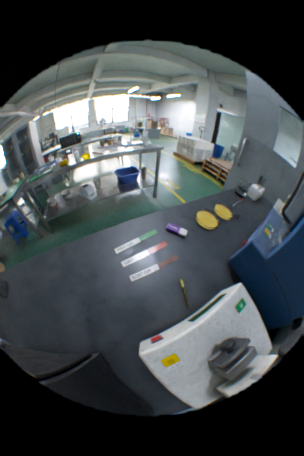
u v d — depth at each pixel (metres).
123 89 4.611
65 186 2.136
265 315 0.134
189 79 1.900
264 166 0.535
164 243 0.321
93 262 0.279
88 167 2.730
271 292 0.133
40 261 0.259
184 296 0.233
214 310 0.139
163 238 0.332
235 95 1.656
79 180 2.261
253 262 0.189
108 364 0.119
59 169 0.868
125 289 0.242
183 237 0.336
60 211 1.269
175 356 0.093
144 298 0.231
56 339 0.131
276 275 0.126
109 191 1.512
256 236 0.193
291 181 0.333
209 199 0.463
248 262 0.203
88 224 1.467
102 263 0.279
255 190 0.470
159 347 0.107
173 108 5.644
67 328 0.161
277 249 0.129
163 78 2.423
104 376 0.071
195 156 2.824
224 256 0.295
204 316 0.138
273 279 0.133
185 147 2.935
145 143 1.160
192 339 0.111
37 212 1.023
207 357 0.083
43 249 1.176
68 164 0.928
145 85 3.749
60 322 0.166
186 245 0.319
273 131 0.263
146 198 1.822
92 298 0.221
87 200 1.394
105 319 0.194
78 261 0.276
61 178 2.275
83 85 2.261
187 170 2.638
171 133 6.874
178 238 0.333
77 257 0.283
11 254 1.018
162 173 2.420
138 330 0.184
